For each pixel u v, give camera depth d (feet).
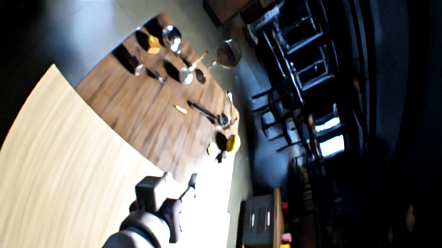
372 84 9.948
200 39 7.025
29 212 0.291
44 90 0.549
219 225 1.606
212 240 1.456
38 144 0.468
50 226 0.405
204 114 1.973
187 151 1.605
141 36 1.454
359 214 21.434
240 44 11.679
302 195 15.362
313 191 14.843
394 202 8.081
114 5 3.473
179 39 1.683
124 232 0.270
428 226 2.363
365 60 10.287
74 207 0.600
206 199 1.618
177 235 0.410
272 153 10.675
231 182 5.959
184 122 1.685
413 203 2.252
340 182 27.842
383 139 10.077
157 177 0.446
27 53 1.175
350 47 13.096
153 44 1.476
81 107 0.802
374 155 12.188
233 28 11.522
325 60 15.947
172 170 1.383
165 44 1.649
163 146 1.377
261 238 4.509
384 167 10.544
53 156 0.557
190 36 6.409
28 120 0.412
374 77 9.395
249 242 4.684
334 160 26.224
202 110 1.934
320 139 23.450
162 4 5.364
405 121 5.567
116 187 0.895
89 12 2.733
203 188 1.633
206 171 1.749
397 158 7.408
